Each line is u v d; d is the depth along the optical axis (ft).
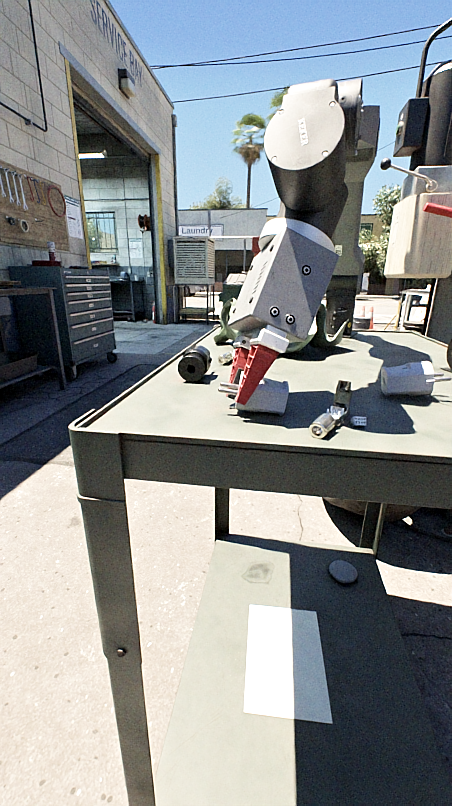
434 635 3.299
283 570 3.309
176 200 25.411
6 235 10.189
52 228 12.184
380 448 0.888
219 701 2.277
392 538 4.536
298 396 1.277
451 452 0.871
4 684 2.863
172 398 1.240
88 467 0.961
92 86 14.189
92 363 13.595
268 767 1.971
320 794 1.870
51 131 11.921
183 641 3.218
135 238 26.571
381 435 0.963
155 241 23.483
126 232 26.537
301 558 3.454
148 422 1.031
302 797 1.859
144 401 1.207
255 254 14.086
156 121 21.105
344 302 2.525
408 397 1.280
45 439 7.189
